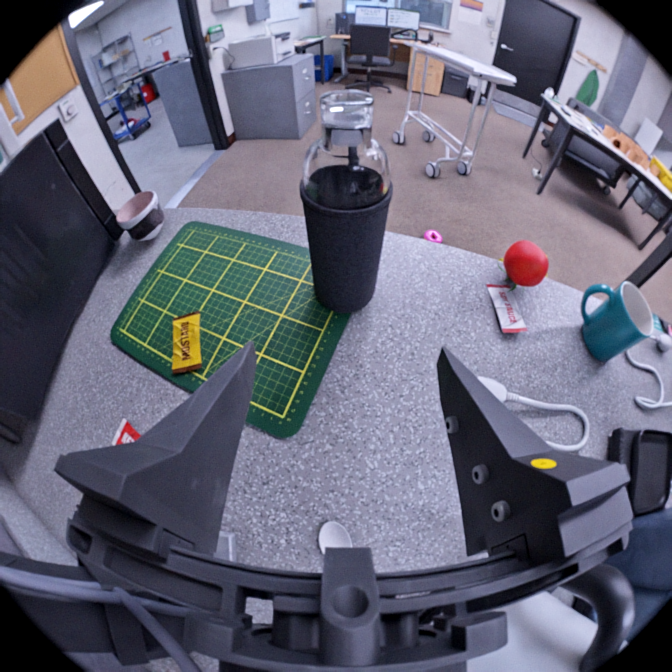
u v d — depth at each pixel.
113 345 0.313
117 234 0.370
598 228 1.730
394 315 0.327
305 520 0.238
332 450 0.268
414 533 0.231
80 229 0.288
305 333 0.315
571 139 1.708
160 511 0.053
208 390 0.086
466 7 1.573
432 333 0.318
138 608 0.062
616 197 2.056
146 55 2.523
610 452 0.244
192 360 0.298
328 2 1.943
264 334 0.315
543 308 0.333
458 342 0.313
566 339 0.313
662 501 0.165
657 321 1.048
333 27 2.353
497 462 0.070
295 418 0.278
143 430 0.270
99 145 0.890
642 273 0.899
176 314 0.327
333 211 0.188
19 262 0.192
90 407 0.276
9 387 0.195
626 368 0.292
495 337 0.315
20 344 0.215
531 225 1.653
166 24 1.994
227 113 1.825
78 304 0.322
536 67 2.027
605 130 1.162
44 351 0.263
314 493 0.250
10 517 0.133
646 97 1.150
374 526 0.235
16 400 0.207
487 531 0.070
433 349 0.310
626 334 0.232
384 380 0.296
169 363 0.300
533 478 0.054
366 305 0.333
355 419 0.280
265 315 0.325
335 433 0.274
